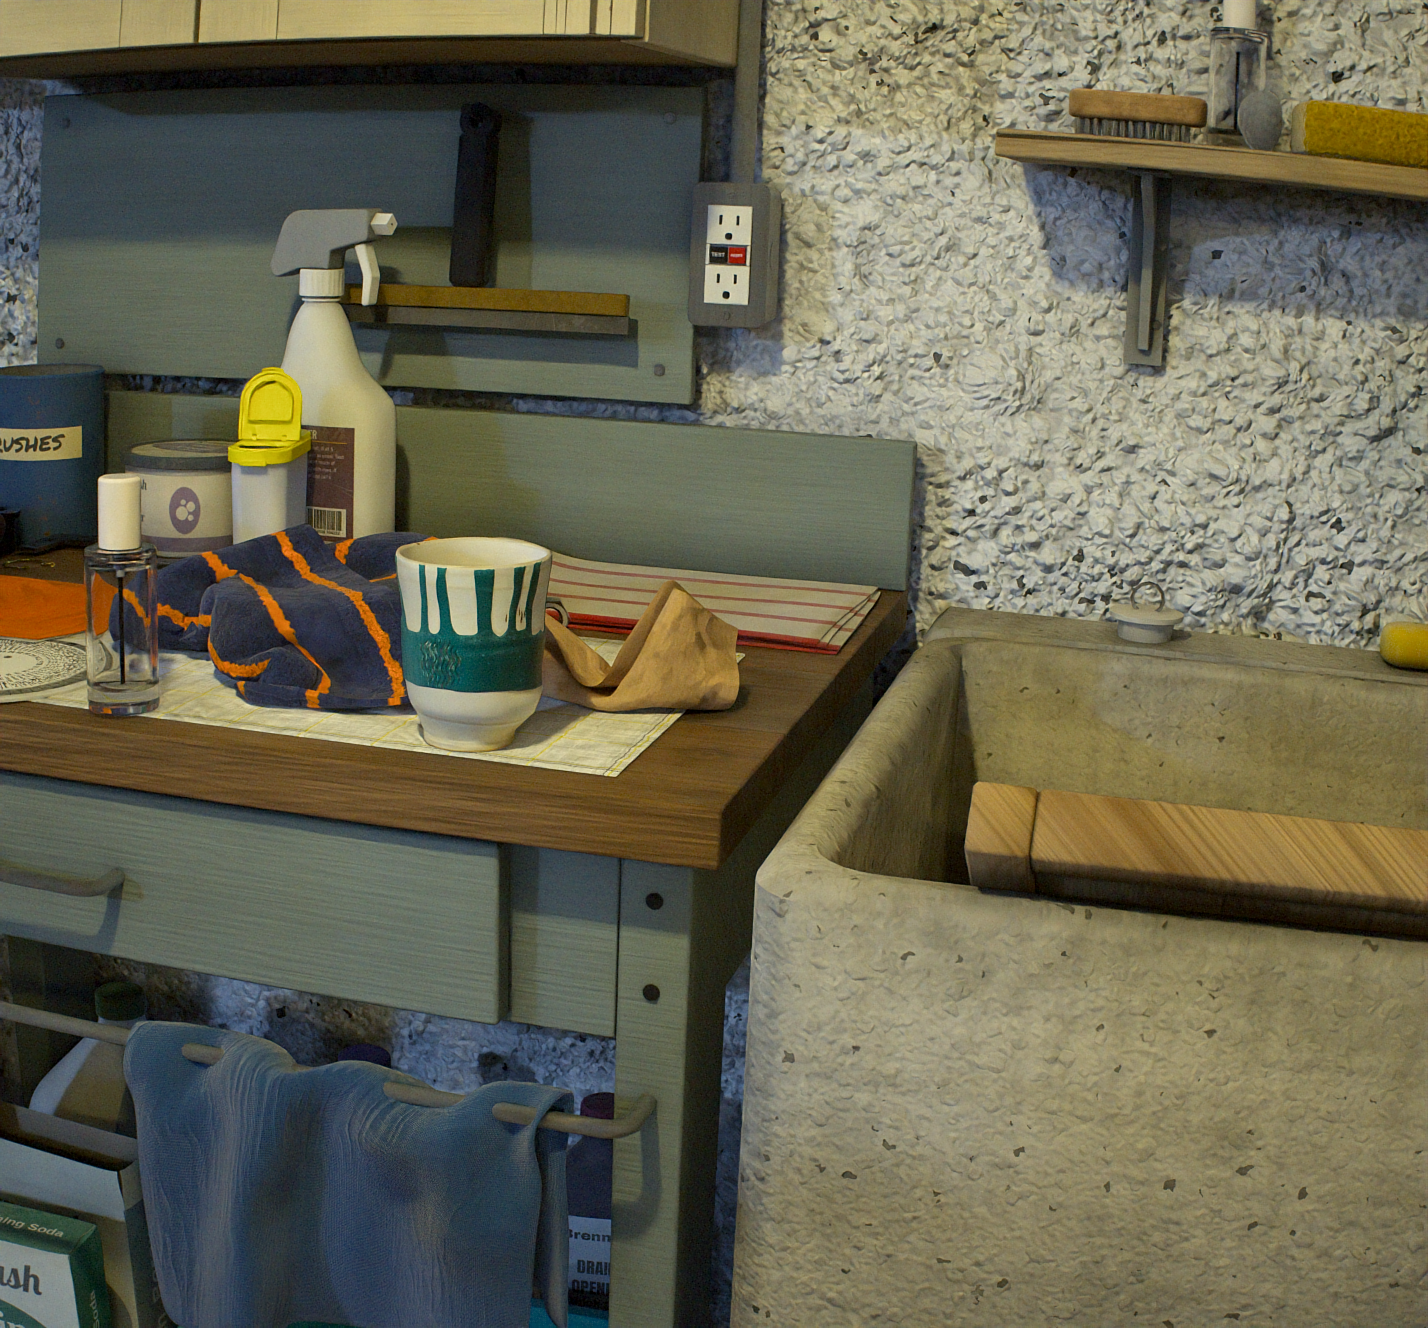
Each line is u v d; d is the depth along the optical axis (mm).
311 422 1428
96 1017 1748
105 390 1604
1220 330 1394
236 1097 1019
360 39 1227
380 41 1224
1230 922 821
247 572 1174
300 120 1497
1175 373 1410
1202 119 1260
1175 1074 828
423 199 1487
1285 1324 842
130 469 1474
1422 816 1254
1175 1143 836
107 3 1244
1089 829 823
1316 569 1421
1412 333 1356
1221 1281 845
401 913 1012
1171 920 823
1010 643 1314
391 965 1021
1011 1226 865
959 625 1360
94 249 1568
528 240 1474
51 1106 1539
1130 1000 826
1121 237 1394
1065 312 1421
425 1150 994
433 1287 1033
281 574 1191
